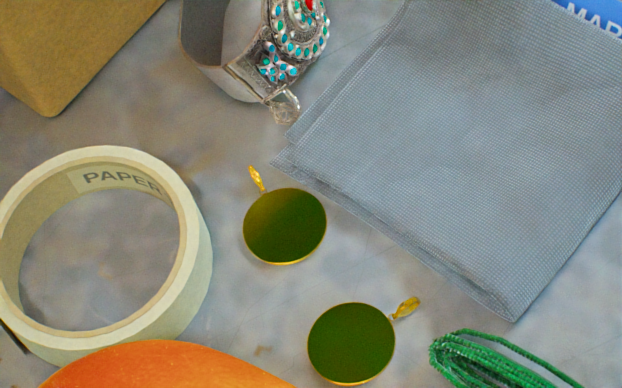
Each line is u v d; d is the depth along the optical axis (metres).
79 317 0.644
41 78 0.667
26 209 0.653
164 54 0.698
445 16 0.666
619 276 0.612
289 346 0.622
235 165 0.665
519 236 0.609
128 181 0.661
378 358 0.611
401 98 0.660
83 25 0.670
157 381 0.530
